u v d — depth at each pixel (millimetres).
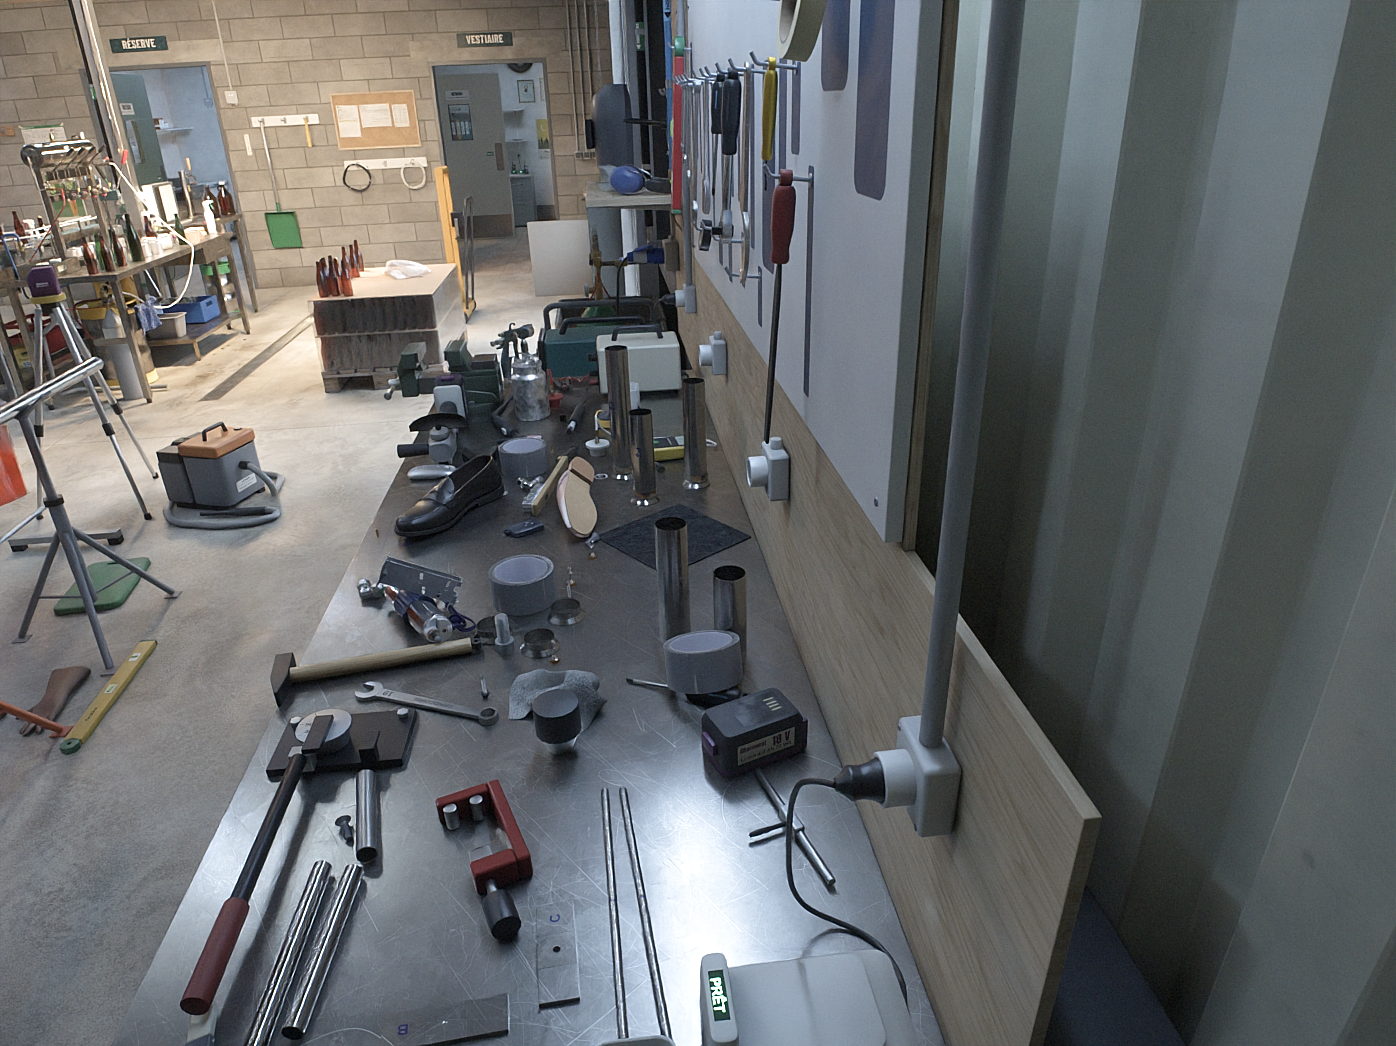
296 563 3624
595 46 8752
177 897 2075
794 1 872
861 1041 753
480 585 1603
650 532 1778
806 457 1229
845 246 882
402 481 2055
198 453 3984
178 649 3056
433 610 1422
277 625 3189
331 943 896
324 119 8738
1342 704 475
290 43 8407
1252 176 512
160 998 856
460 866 1010
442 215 7162
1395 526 433
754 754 1136
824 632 1195
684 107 1979
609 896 958
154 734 2634
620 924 934
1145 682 666
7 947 1940
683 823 1065
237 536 3867
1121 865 716
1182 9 589
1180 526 610
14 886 2101
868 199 794
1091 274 699
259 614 3261
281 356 6703
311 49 8453
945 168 685
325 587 3436
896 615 868
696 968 884
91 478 4539
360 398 5663
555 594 1548
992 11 503
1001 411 928
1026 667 871
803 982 807
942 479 1064
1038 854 586
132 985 1856
